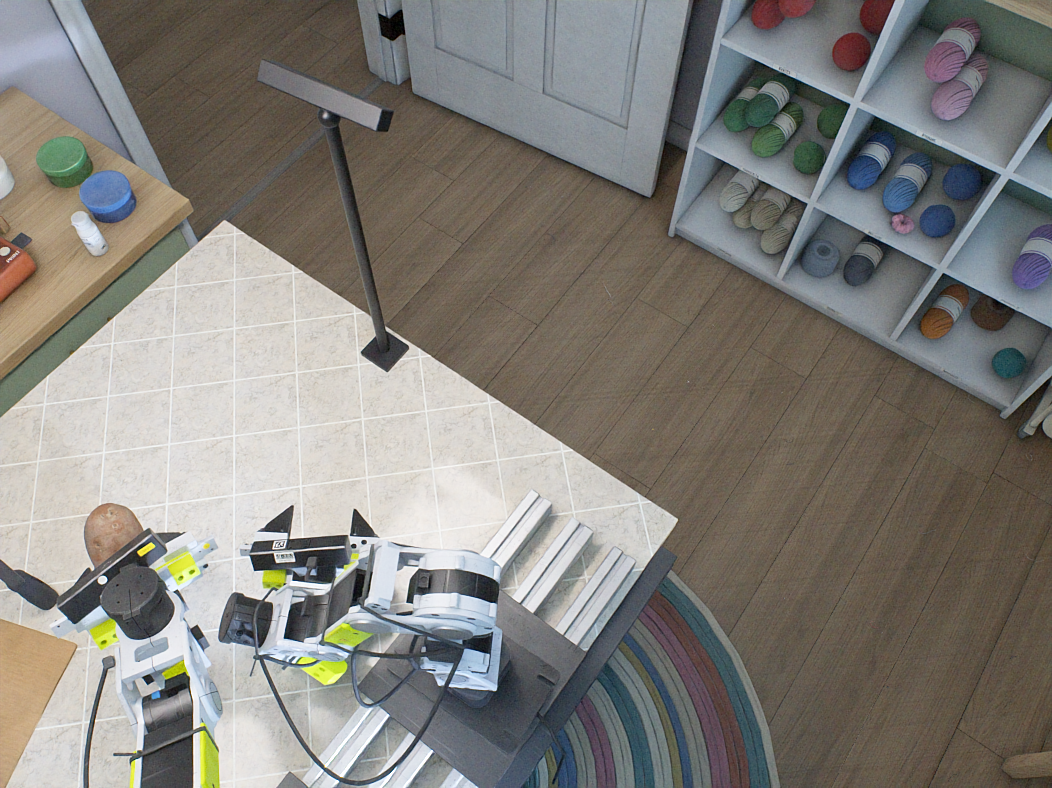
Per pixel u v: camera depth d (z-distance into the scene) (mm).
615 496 1414
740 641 2209
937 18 2125
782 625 2227
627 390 2548
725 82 2374
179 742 871
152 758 860
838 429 2486
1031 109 2026
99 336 1562
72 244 1729
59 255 1716
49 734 1248
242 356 1541
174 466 1443
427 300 2700
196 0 3359
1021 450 2452
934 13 2121
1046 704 2132
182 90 3131
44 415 1489
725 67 2301
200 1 3356
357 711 1222
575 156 2906
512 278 2737
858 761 2075
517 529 1354
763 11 2101
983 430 2482
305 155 2982
